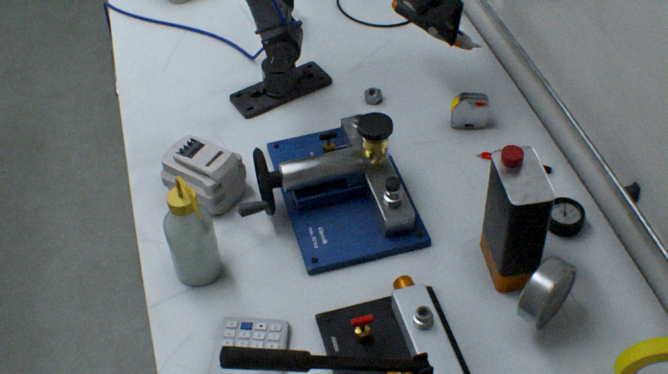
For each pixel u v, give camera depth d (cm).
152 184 141.4
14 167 280.1
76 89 309.5
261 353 91.0
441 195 136.3
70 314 234.1
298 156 142.5
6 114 301.5
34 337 228.7
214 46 169.2
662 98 107.4
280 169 131.2
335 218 131.9
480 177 138.8
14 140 290.4
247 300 123.0
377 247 127.3
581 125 133.5
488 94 154.1
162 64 165.8
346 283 124.4
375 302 120.2
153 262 129.0
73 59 323.7
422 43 166.4
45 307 236.2
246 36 171.1
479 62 161.2
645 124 113.4
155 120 153.4
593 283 121.7
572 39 129.6
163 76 162.9
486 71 159.1
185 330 119.6
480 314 119.0
